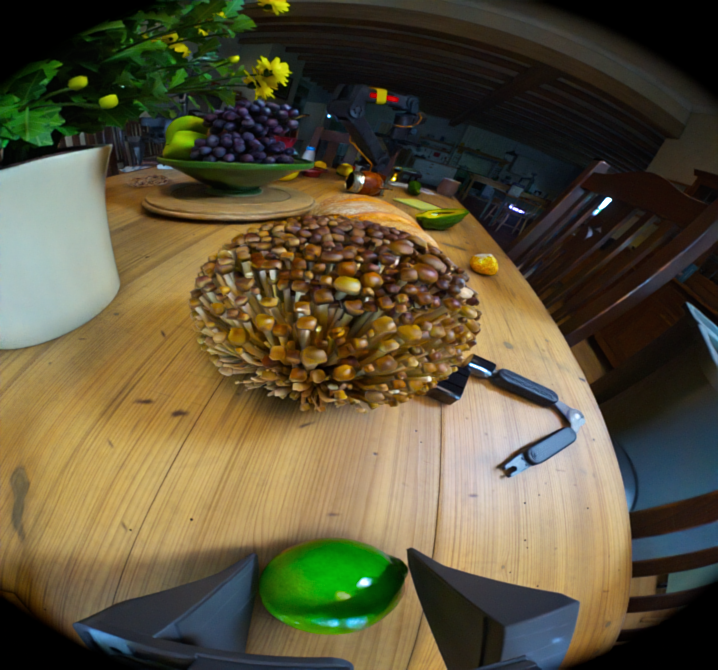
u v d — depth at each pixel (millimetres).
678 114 832
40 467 98
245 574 70
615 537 125
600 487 163
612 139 2228
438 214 538
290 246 104
